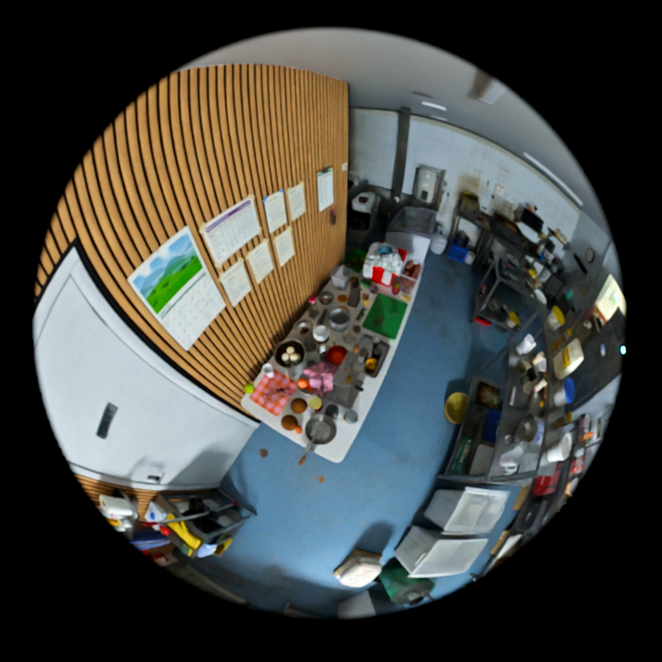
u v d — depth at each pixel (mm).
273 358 1471
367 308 1723
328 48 188
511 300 2792
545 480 704
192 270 704
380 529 1189
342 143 1180
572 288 1658
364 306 1736
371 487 1481
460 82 237
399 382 2097
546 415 541
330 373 1324
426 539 772
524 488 972
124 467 440
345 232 1974
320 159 1086
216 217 699
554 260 2022
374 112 2265
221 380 1136
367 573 672
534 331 2387
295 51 198
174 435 834
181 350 789
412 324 2524
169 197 463
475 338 2373
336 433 1115
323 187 1264
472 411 1621
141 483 529
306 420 1217
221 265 844
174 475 838
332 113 882
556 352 720
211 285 831
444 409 1833
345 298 1778
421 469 1539
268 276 1222
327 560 965
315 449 1108
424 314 2614
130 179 278
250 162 687
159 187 410
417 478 1488
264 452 1685
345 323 1495
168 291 630
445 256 3388
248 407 1256
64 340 202
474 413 1607
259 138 642
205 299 828
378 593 504
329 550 1055
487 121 688
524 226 2341
